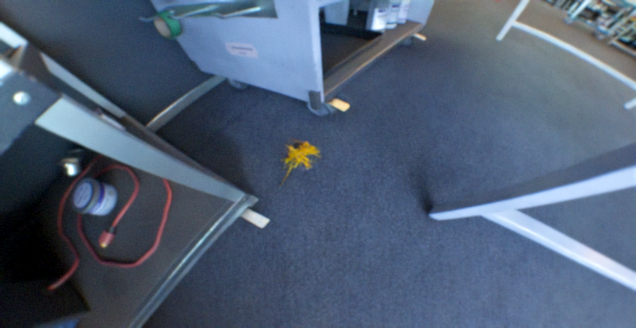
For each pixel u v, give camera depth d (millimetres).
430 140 600
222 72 528
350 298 398
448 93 706
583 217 449
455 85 733
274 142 604
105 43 310
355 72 519
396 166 560
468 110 664
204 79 682
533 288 364
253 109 671
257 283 417
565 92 772
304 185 539
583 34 1736
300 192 530
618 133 636
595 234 414
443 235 465
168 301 375
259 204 515
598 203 466
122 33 326
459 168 554
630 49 1505
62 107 66
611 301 286
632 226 401
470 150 582
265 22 275
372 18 551
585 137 615
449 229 472
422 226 479
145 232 299
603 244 391
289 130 623
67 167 316
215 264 437
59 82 275
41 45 193
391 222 488
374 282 417
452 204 389
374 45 573
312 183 541
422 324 353
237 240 469
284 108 668
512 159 565
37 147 296
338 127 625
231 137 617
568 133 623
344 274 429
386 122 633
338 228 484
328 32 640
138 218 312
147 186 344
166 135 632
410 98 687
